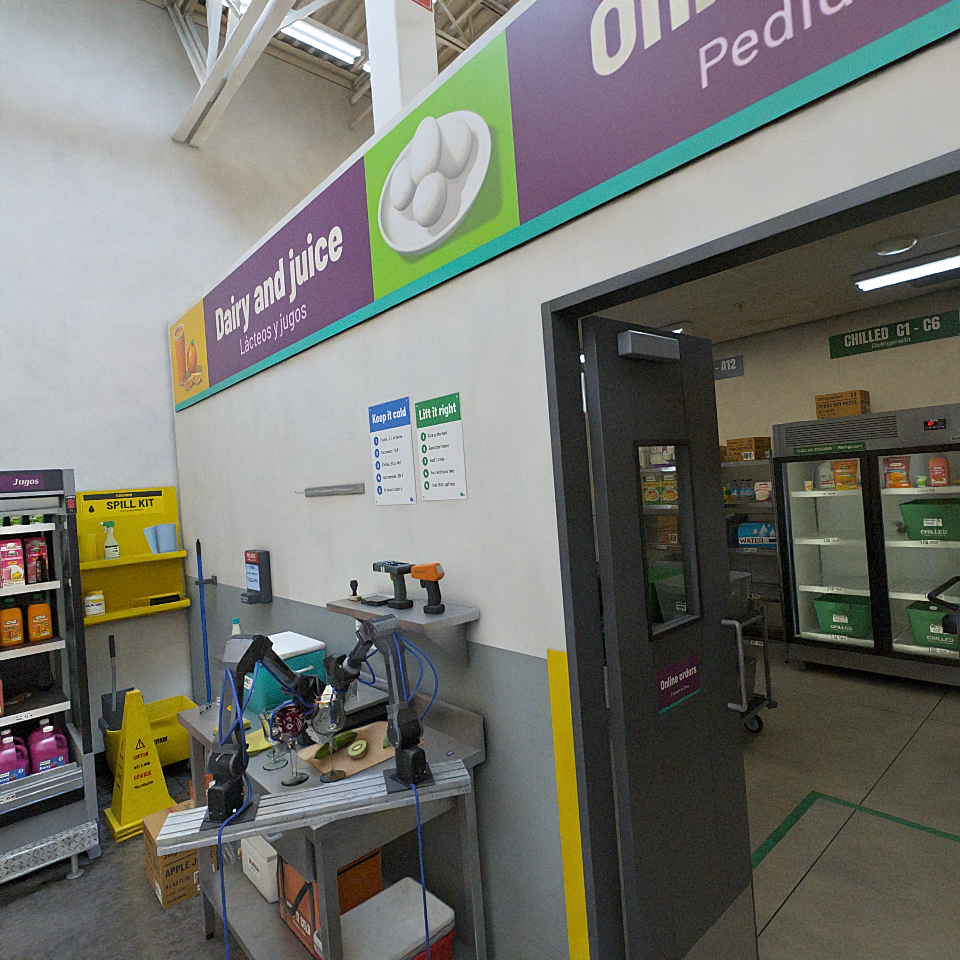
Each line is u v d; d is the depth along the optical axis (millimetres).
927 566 4700
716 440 2033
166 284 4302
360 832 1652
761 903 2328
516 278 1680
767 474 5692
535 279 1627
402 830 1741
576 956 1637
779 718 3980
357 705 2104
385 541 2262
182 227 4396
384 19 2296
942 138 960
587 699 1597
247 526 3316
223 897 1389
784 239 1179
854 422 4427
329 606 2157
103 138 4087
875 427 4329
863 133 1040
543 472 1642
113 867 2874
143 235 4220
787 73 1115
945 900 2273
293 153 5015
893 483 4346
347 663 1800
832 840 2677
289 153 4991
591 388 1635
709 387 2020
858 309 5032
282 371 2870
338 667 1826
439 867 2107
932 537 4200
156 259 4267
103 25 4124
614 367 1669
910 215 3098
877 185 1022
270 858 2194
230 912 2160
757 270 3806
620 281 1416
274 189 4886
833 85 1059
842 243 3434
